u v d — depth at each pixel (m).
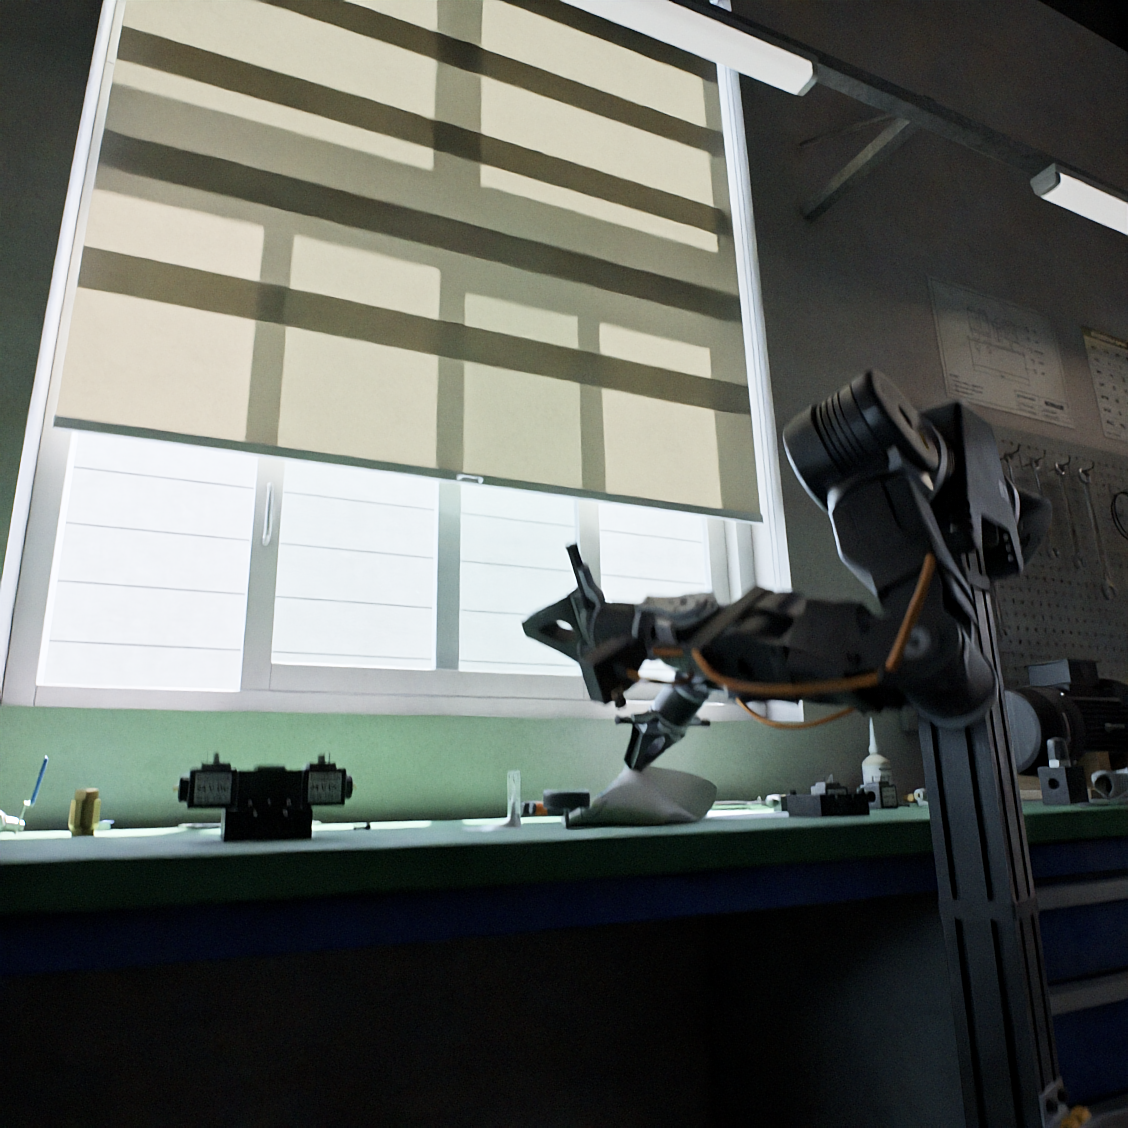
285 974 1.355
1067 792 1.353
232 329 1.639
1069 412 2.695
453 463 1.769
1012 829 0.712
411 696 1.690
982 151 2.072
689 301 2.174
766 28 1.762
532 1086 1.472
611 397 1.987
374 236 1.828
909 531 0.609
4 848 0.781
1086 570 2.484
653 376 2.057
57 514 1.500
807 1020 1.329
